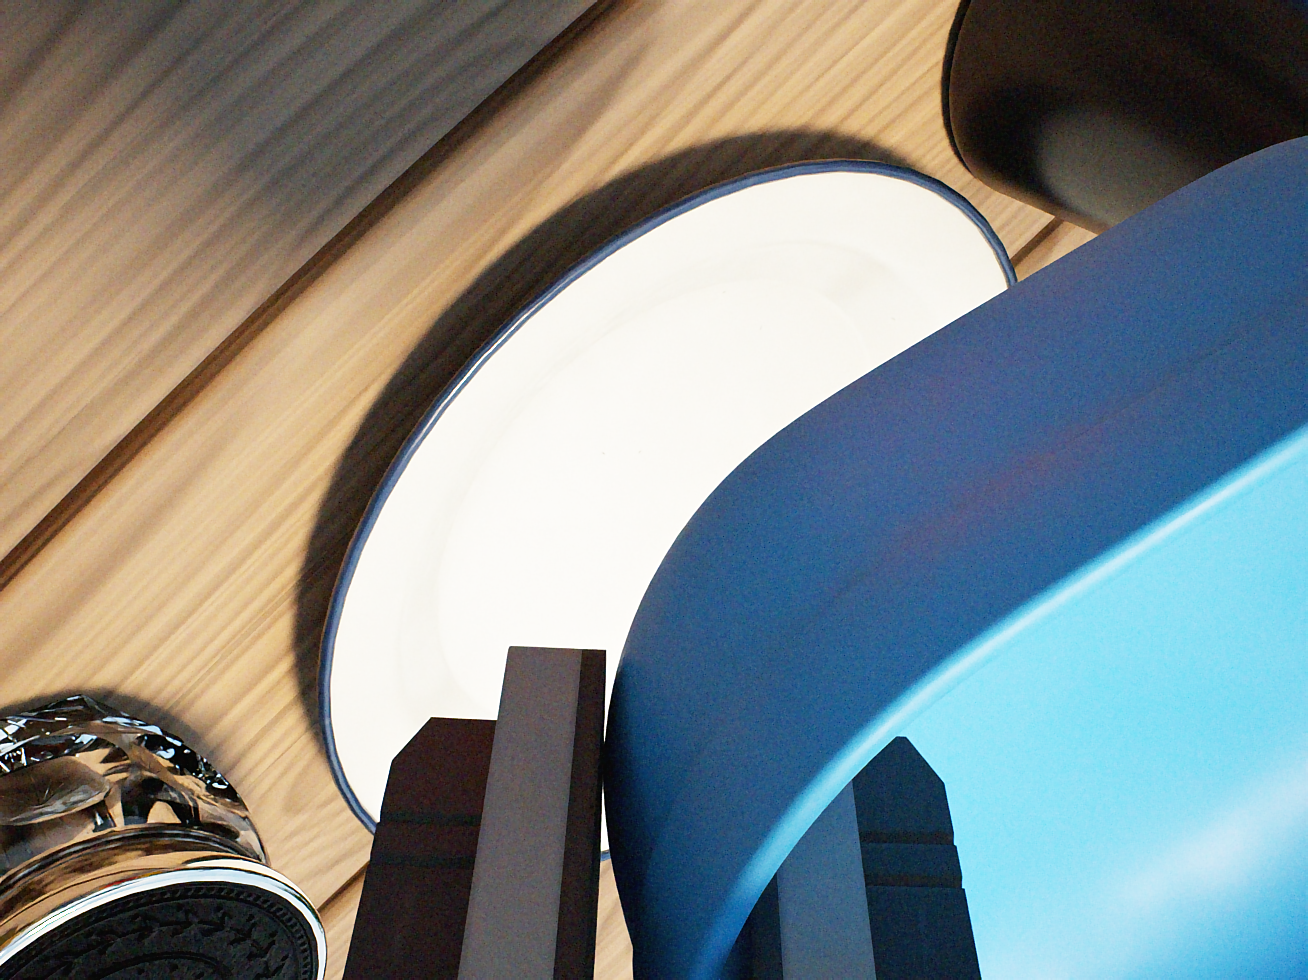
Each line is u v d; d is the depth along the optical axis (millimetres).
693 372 379
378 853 103
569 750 105
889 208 360
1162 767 159
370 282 314
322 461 335
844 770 87
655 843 103
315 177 291
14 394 282
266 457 326
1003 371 103
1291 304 94
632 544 405
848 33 344
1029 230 424
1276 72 317
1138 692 152
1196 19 325
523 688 111
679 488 402
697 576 108
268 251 295
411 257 316
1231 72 321
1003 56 351
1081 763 155
